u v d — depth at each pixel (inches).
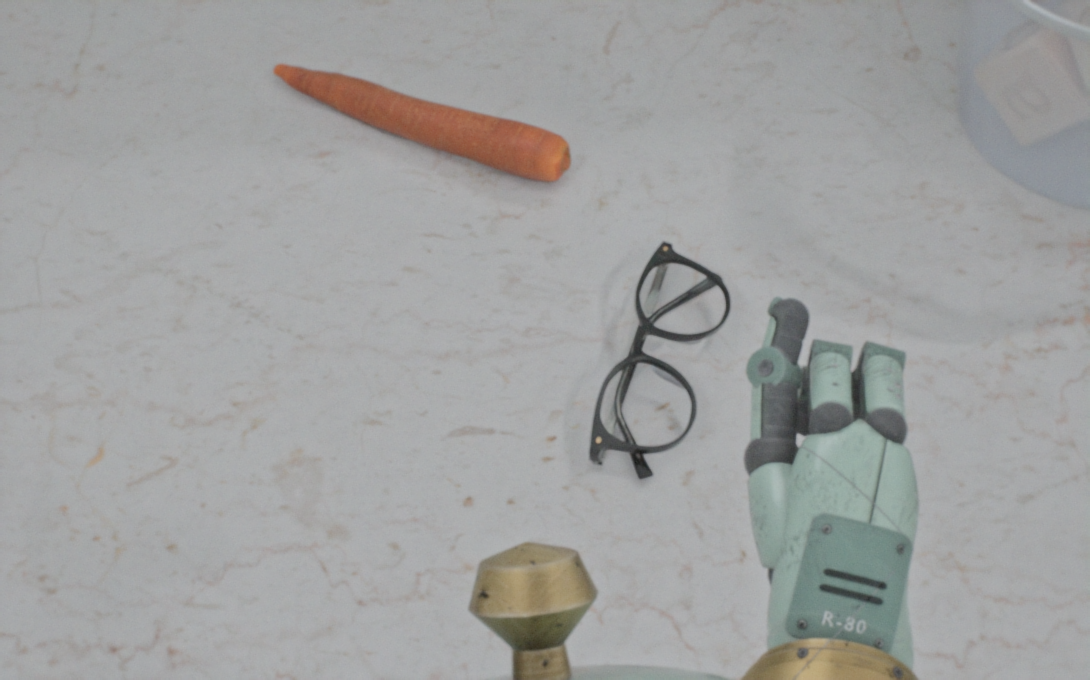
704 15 61.34
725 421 53.57
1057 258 56.50
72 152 58.36
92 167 58.07
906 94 59.70
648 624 50.36
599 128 58.92
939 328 55.20
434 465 52.80
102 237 56.72
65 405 53.72
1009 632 50.27
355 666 49.70
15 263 56.22
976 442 53.25
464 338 54.94
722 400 53.92
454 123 57.65
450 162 58.22
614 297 55.70
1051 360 54.66
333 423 53.47
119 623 50.27
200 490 52.35
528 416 53.62
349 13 61.31
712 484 52.53
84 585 50.84
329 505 52.13
